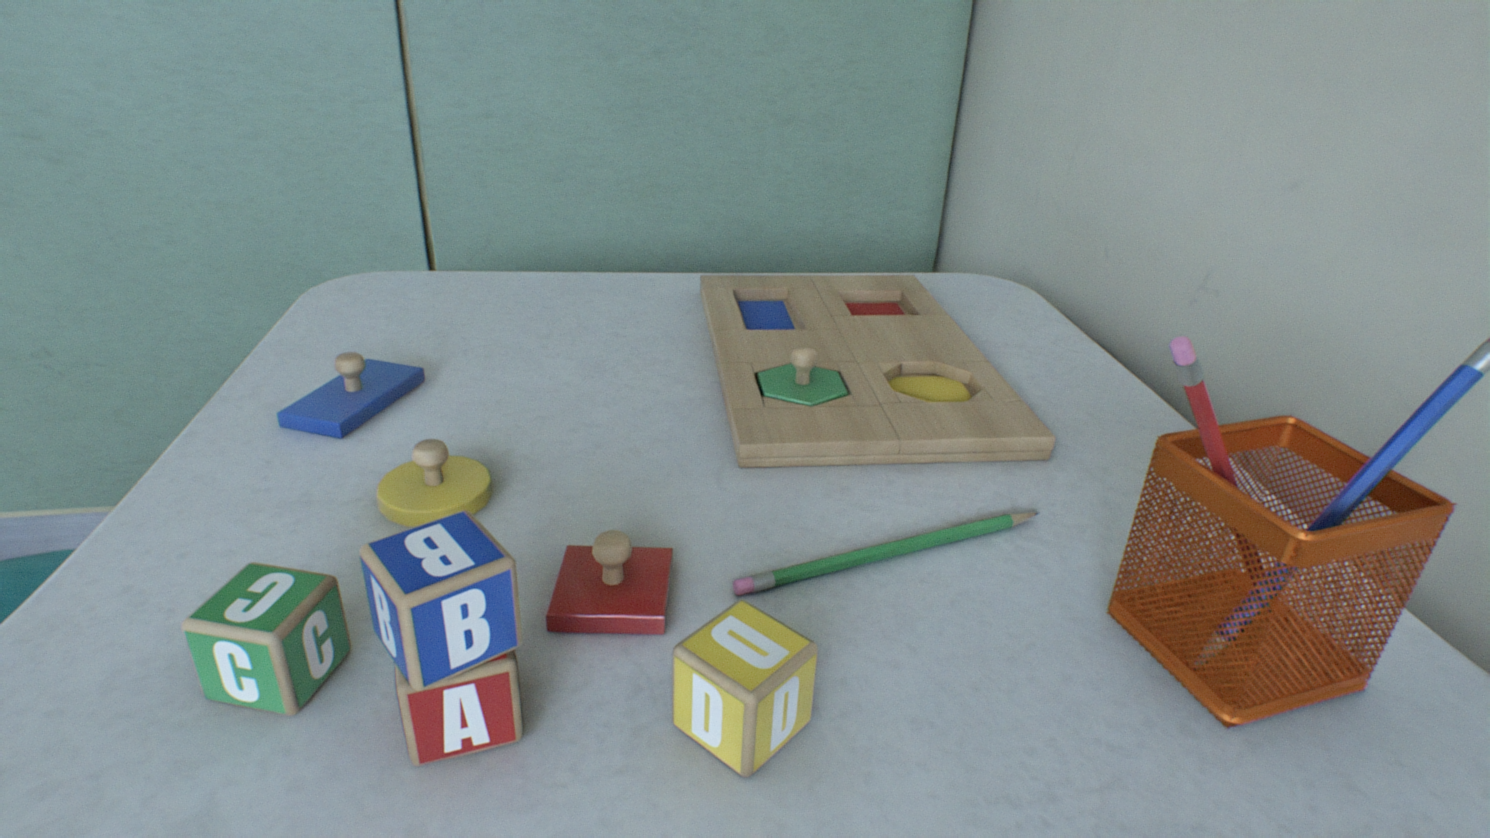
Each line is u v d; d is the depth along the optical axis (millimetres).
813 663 319
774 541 435
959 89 992
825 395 542
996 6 915
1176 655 363
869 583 410
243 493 452
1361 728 346
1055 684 359
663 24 913
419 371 564
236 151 903
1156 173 665
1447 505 321
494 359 606
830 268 1064
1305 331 529
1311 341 525
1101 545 446
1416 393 459
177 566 399
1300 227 530
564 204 980
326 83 888
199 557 405
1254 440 378
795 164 1000
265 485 459
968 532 441
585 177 970
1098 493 489
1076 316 783
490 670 302
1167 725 342
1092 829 300
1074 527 459
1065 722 342
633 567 396
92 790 298
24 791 299
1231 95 584
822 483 485
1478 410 429
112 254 929
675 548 427
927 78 981
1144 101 676
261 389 552
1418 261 456
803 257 1052
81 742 314
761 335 624
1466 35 435
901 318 664
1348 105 494
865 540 440
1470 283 431
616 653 363
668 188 990
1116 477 505
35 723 322
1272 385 557
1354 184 492
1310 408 528
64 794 297
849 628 383
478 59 900
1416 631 398
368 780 304
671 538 434
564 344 633
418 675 286
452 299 699
